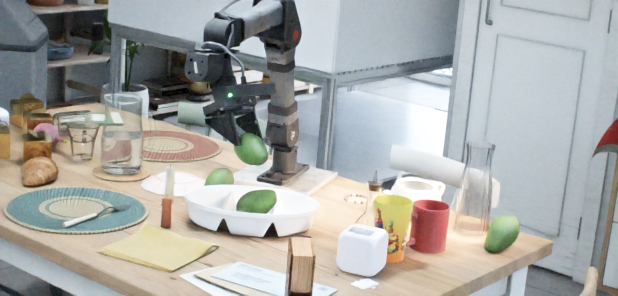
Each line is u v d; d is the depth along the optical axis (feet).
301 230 7.769
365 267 7.095
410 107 20.170
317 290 6.781
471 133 14.977
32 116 9.511
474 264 7.500
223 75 7.811
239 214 7.584
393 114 19.489
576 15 13.722
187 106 10.812
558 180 14.224
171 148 9.690
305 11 13.771
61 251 7.112
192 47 15.217
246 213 7.578
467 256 7.645
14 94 16.336
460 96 14.947
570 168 14.088
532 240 8.092
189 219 7.936
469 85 14.832
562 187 14.201
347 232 7.140
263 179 8.812
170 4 15.297
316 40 13.727
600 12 13.507
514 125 14.528
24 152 8.786
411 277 7.170
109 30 18.846
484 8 14.561
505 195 14.772
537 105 14.265
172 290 6.638
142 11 15.684
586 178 13.961
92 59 19.230
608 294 13.866
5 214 7.663
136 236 7.444
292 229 7.709
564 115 14.034
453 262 7.506
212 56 7.600
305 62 13.893
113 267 6.917
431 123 19.047
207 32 7.793
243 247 7.465
